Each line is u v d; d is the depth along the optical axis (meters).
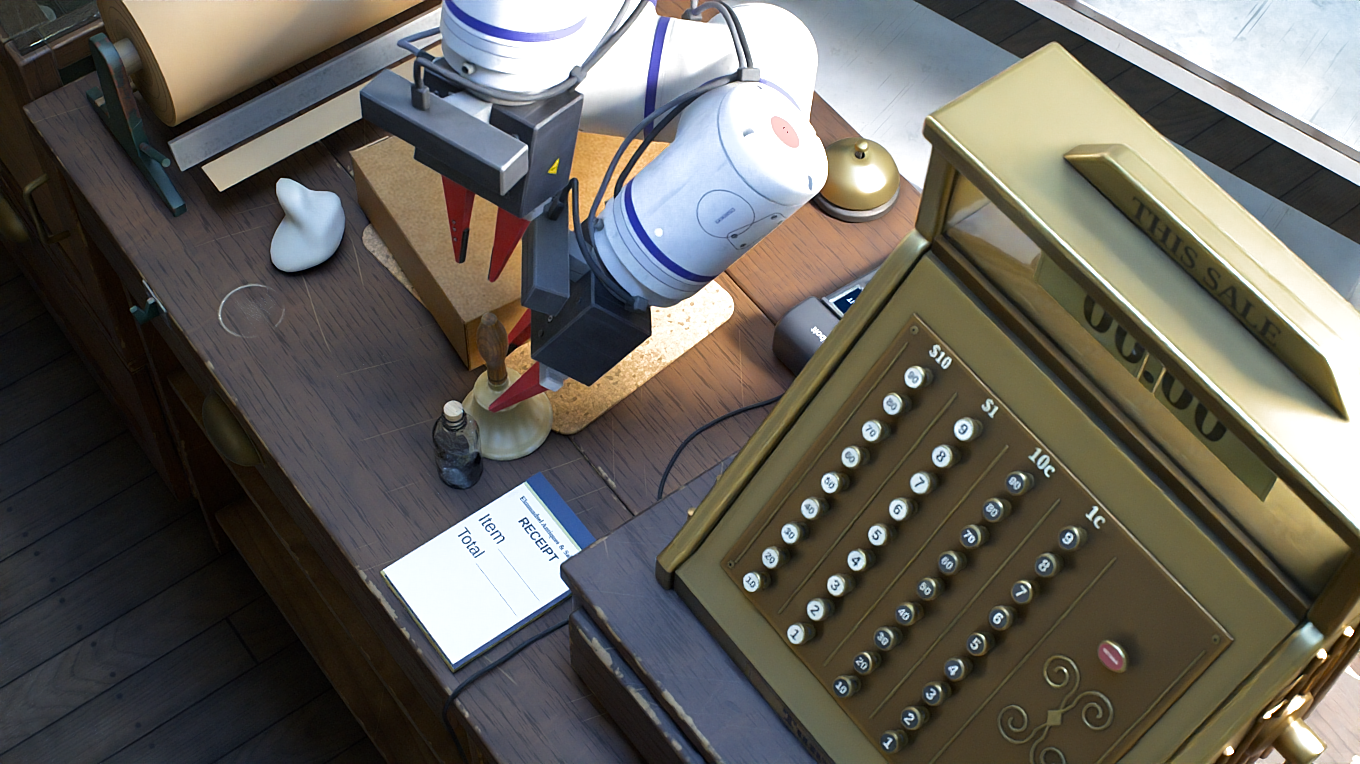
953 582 1.259
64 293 2.464
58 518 2.598
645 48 1.476
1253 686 1.135
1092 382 1.198
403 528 1.584
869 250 1.765
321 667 2.379
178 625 2.517
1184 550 1.166
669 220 1.408
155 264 1.725
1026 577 1.227
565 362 1.505
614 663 1.404
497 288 1.628
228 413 1.742
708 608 1.371
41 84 1.827
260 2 1.676
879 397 1.290
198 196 1.771
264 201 1.770
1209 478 1.162
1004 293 1.234
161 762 2.409
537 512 1.585
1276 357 1.086
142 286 1.747
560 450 1.632
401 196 1.679
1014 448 1.231
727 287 1.735
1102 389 1.213
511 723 1.491
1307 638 1.116
